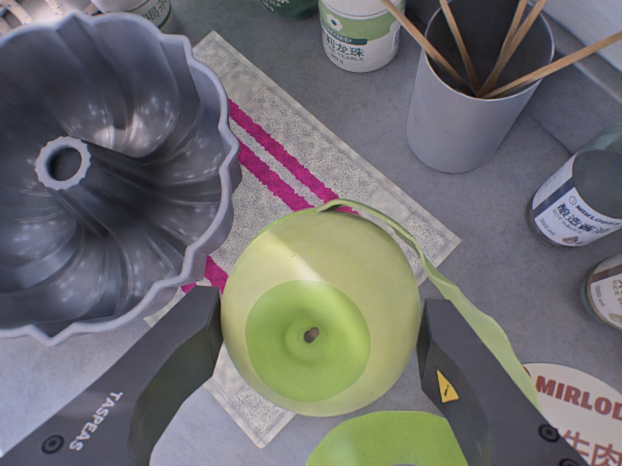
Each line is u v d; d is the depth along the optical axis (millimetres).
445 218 433
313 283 155
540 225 397
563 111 406
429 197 439
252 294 162
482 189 436
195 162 455
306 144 457
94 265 440
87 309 414
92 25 394
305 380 164
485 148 395
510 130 447
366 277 159
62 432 130
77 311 418
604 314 377
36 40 407
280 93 472
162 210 436
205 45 493
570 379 300
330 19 416
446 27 365
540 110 429
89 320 348
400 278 169
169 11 477
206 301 172
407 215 432
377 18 400
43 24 396
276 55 488
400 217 432
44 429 130
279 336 166
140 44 414
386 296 160
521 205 430
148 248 434
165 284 334
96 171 369
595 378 299
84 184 364
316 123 461
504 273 417
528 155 440
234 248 439
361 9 388
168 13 477
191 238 435
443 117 356
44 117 460
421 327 178
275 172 453
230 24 501
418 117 392
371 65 463
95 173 368
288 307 157
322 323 162
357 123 462
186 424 410
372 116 463
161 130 466
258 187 451
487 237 425
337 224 174
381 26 412
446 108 343
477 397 141
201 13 508
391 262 170
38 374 431
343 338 157
